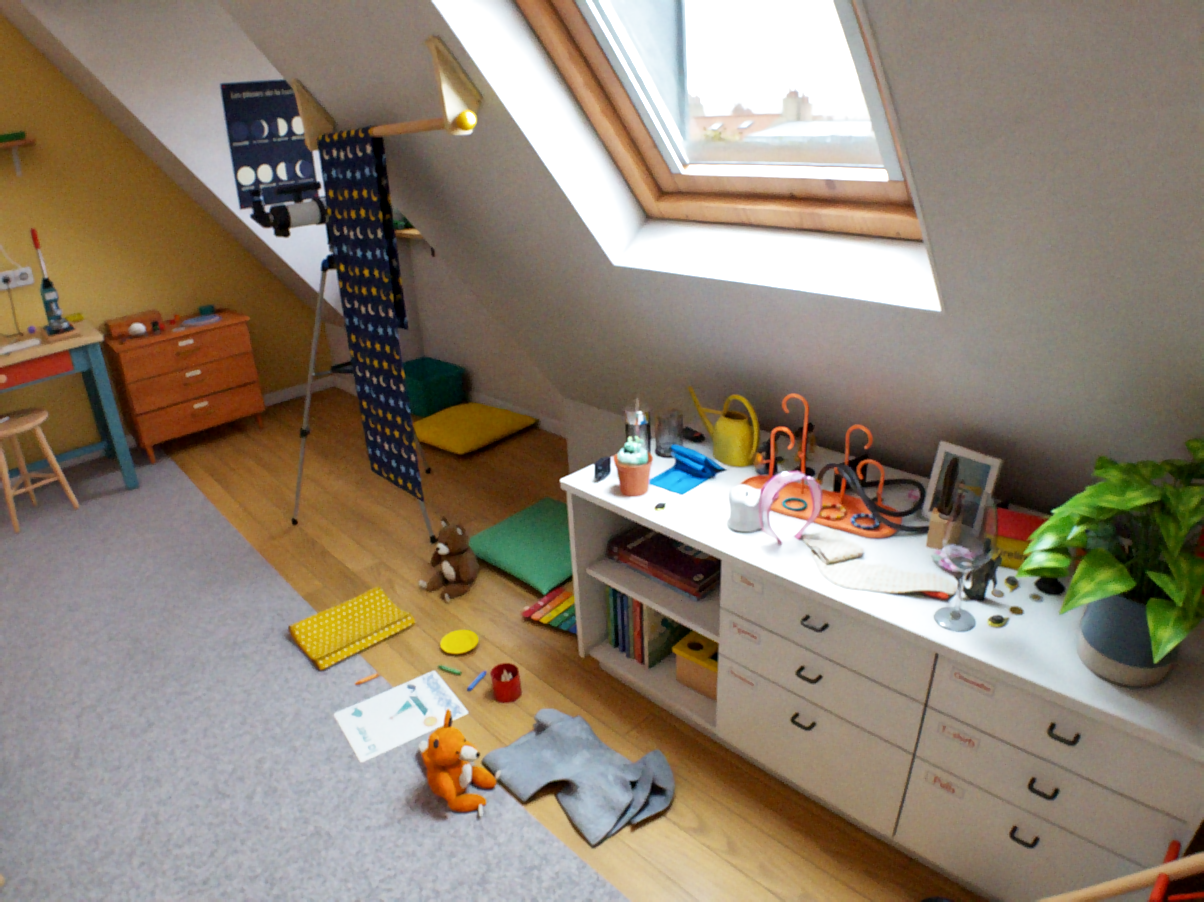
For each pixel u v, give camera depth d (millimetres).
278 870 1419
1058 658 1054
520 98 1424
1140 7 610
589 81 1464
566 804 1569
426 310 4146
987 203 949
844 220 1371
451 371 4014
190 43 2996
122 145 3314
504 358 3725
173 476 3339
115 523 2912
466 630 2174
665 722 1806
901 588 1244
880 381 1489
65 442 3478
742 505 1448
